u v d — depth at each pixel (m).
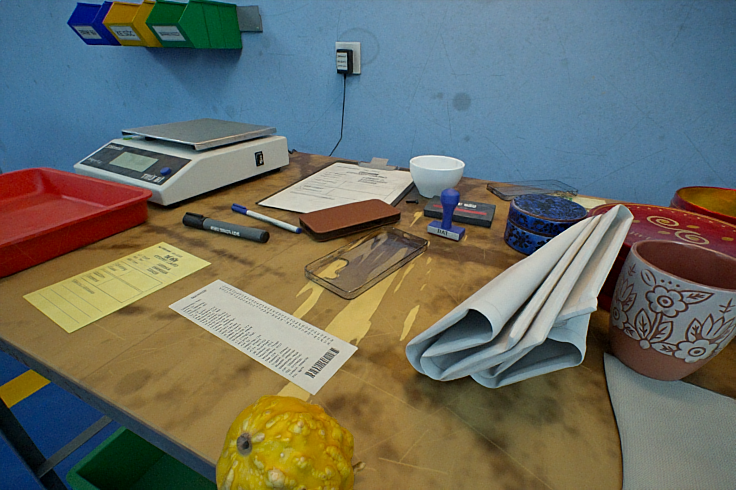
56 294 0.375
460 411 0.263
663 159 0.840
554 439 0.246
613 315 0.303
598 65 0.817
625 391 0.279
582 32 0.804
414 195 0.674
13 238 0.391
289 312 0.360
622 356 0.301
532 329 0.209
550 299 0.229
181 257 0.448
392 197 0.650
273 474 0.162
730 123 0.765
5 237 0.479
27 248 0.408
